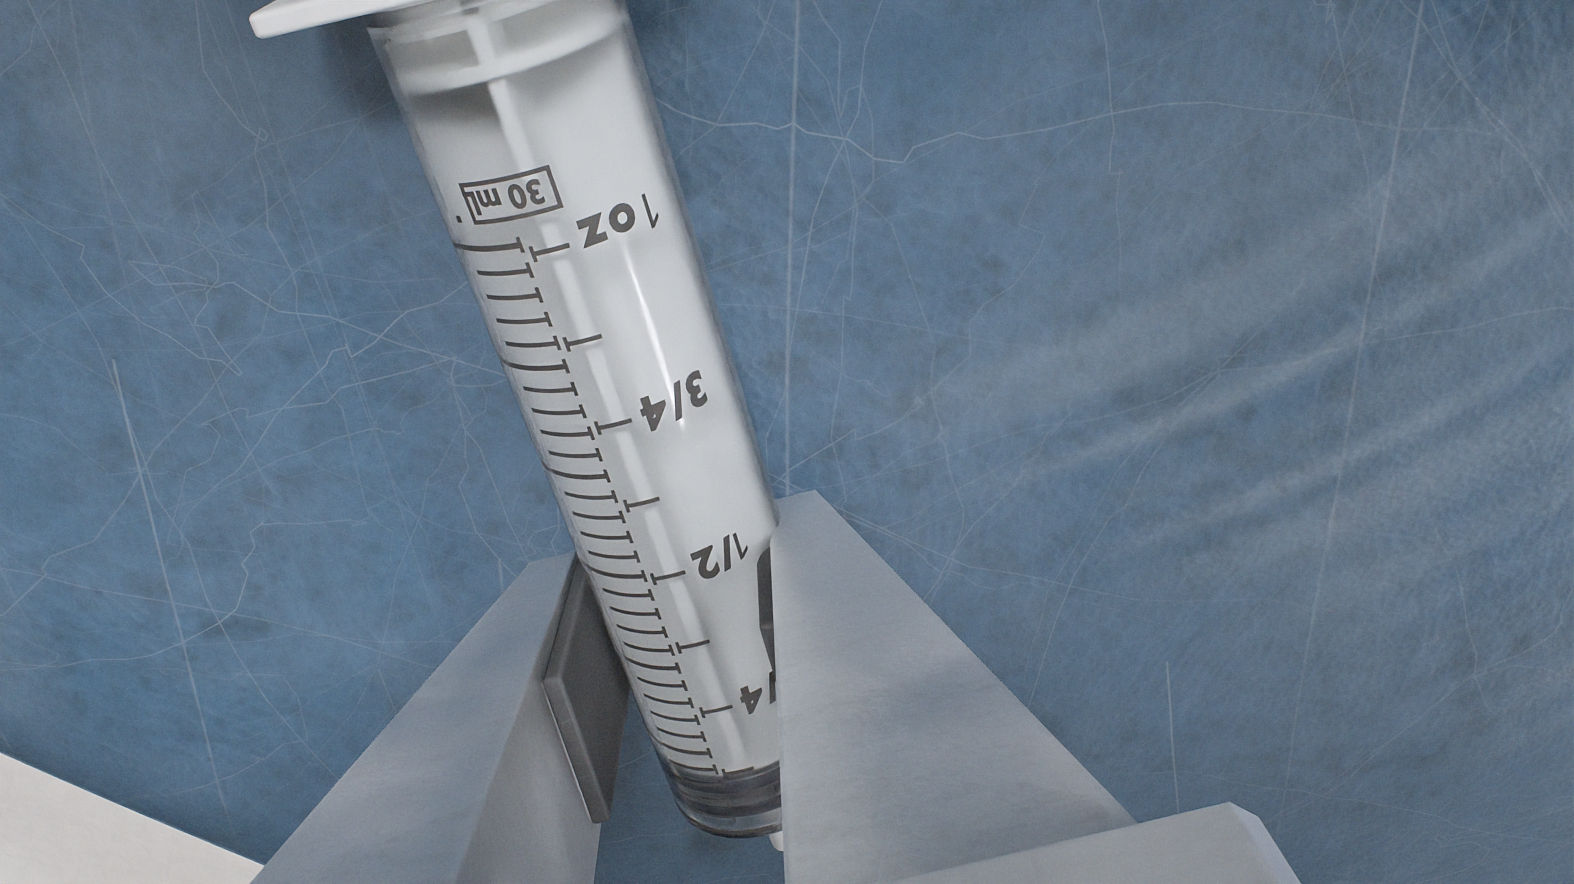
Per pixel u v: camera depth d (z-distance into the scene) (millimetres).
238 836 193
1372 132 144
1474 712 182
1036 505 166
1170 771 186
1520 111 143
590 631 149
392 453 161
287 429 160
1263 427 161
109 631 174
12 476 163
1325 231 149
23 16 137
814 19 138
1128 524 167
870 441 161
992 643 176
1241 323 154
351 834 106
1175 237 149
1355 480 164
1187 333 155
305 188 146
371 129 143
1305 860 195
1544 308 154
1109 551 169
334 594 171
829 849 87
